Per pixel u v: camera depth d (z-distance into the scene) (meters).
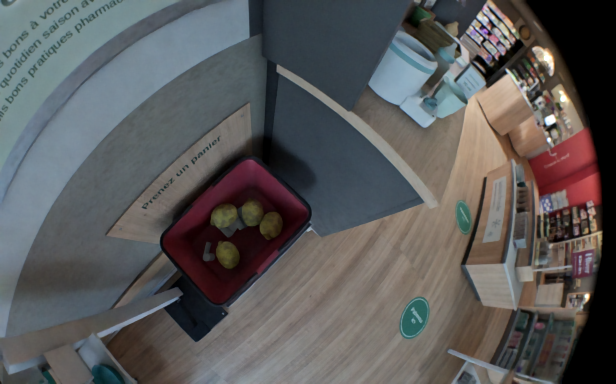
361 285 1.098
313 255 1.136
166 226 0.605
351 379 0.966
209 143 0.455
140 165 0.332
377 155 0.339
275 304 1.082
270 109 0.503
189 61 0.233
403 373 0.947
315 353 1.017
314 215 0.871
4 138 0.072
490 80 1.603
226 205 0.626
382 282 1.099
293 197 0.566
